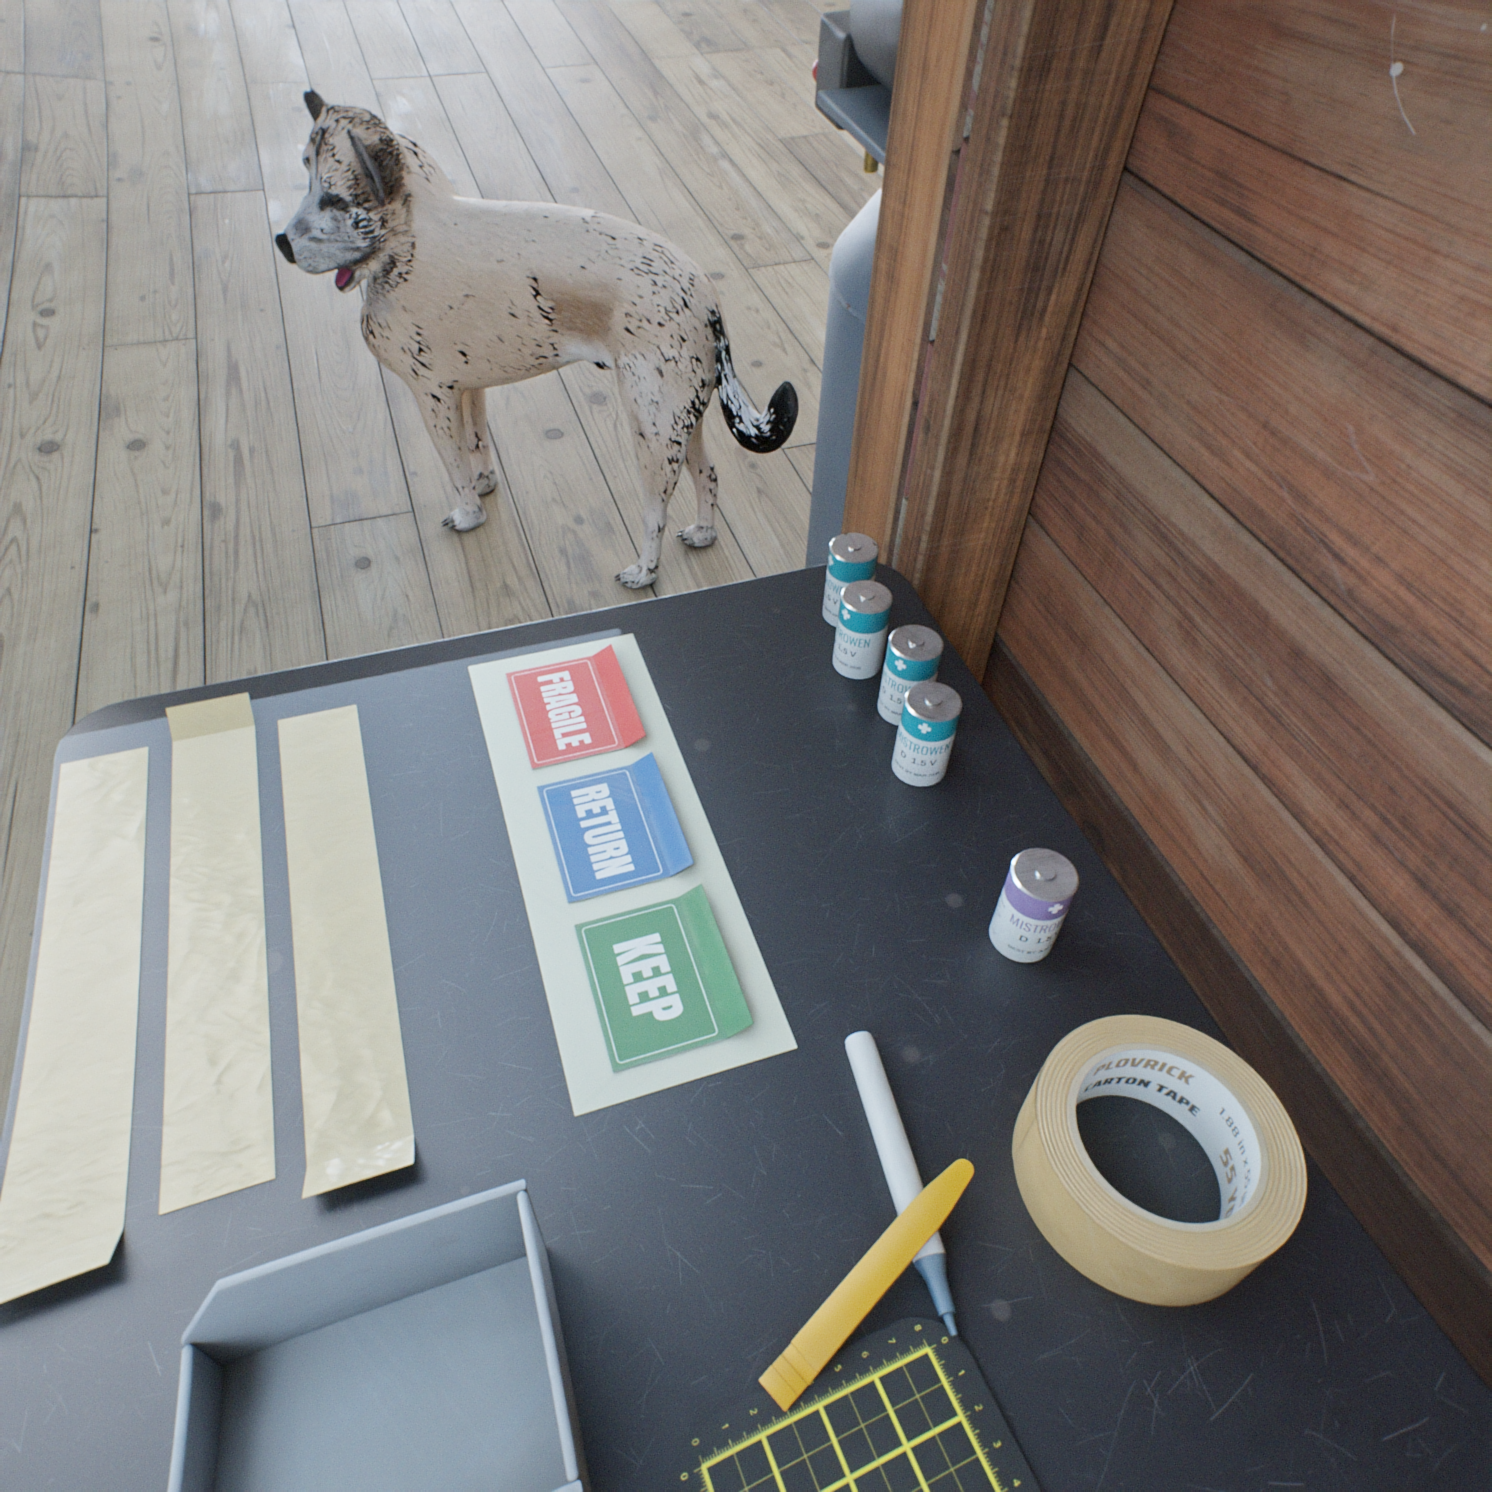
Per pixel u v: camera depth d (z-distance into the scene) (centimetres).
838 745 68.6
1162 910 79.8
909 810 65.1
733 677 72.6
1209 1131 50.8
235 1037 54.7
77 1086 53.0
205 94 347.6
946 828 64.2
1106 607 78.2
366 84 360.7
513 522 206.9
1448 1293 63.4
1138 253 66.8
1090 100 62.7
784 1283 47.4
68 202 293.3
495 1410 43.8
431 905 60.1
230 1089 52.9
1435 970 57.8
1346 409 55.0
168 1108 52.3
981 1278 47.6
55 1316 46.7
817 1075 53.7
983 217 65.8
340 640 183.9
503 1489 42.2
